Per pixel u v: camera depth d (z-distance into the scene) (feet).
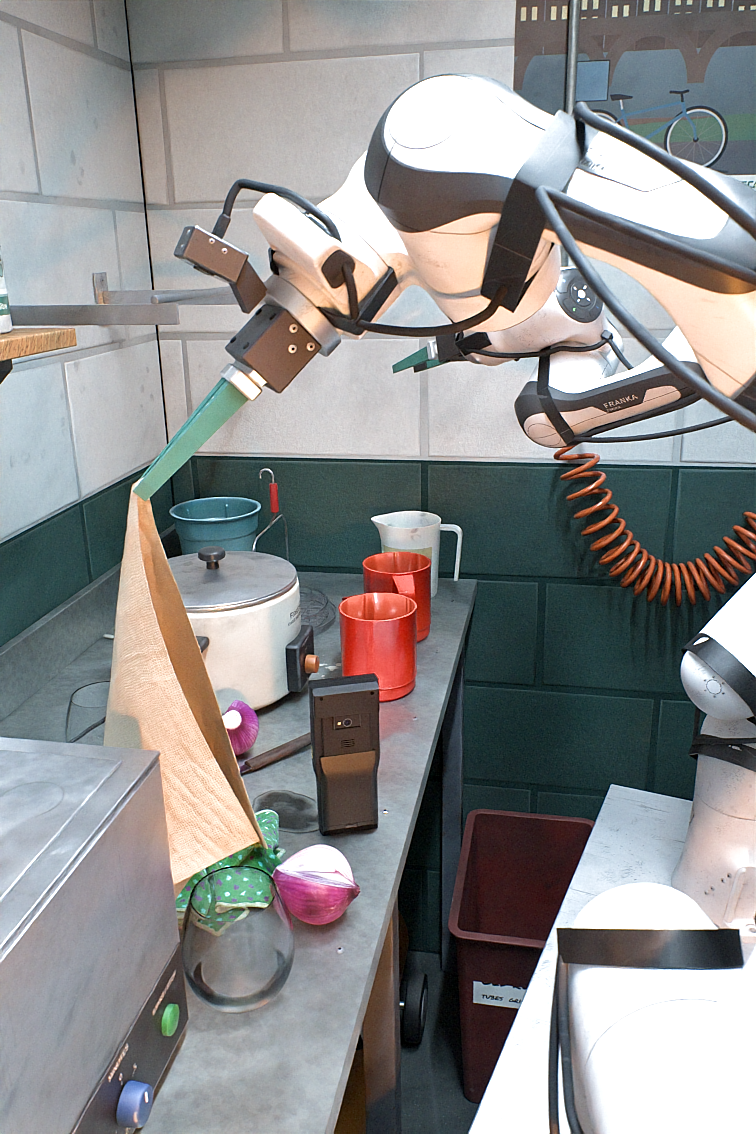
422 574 4.726
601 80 4.767
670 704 5.816
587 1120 1.825
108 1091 1.978
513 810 6.285
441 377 5.434
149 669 2.322
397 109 1.790
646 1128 1.459
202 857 2.389
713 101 4.701
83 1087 1.881
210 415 2.230
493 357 3.977
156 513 5.786
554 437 3.779
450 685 4.482
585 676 5.866
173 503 6.061
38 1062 1.706
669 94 4.728
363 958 2.706
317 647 4.827
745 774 3.455
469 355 4.087
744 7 4.546
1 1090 1.591
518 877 6.307
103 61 4.901
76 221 4.692
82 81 4.695
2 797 2.010
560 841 6.167
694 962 1.703
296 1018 2.500
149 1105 2.064
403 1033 5.912
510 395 5.390
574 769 6.094
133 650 2.330
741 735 3.492
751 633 3.157
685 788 5.983
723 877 3.583
